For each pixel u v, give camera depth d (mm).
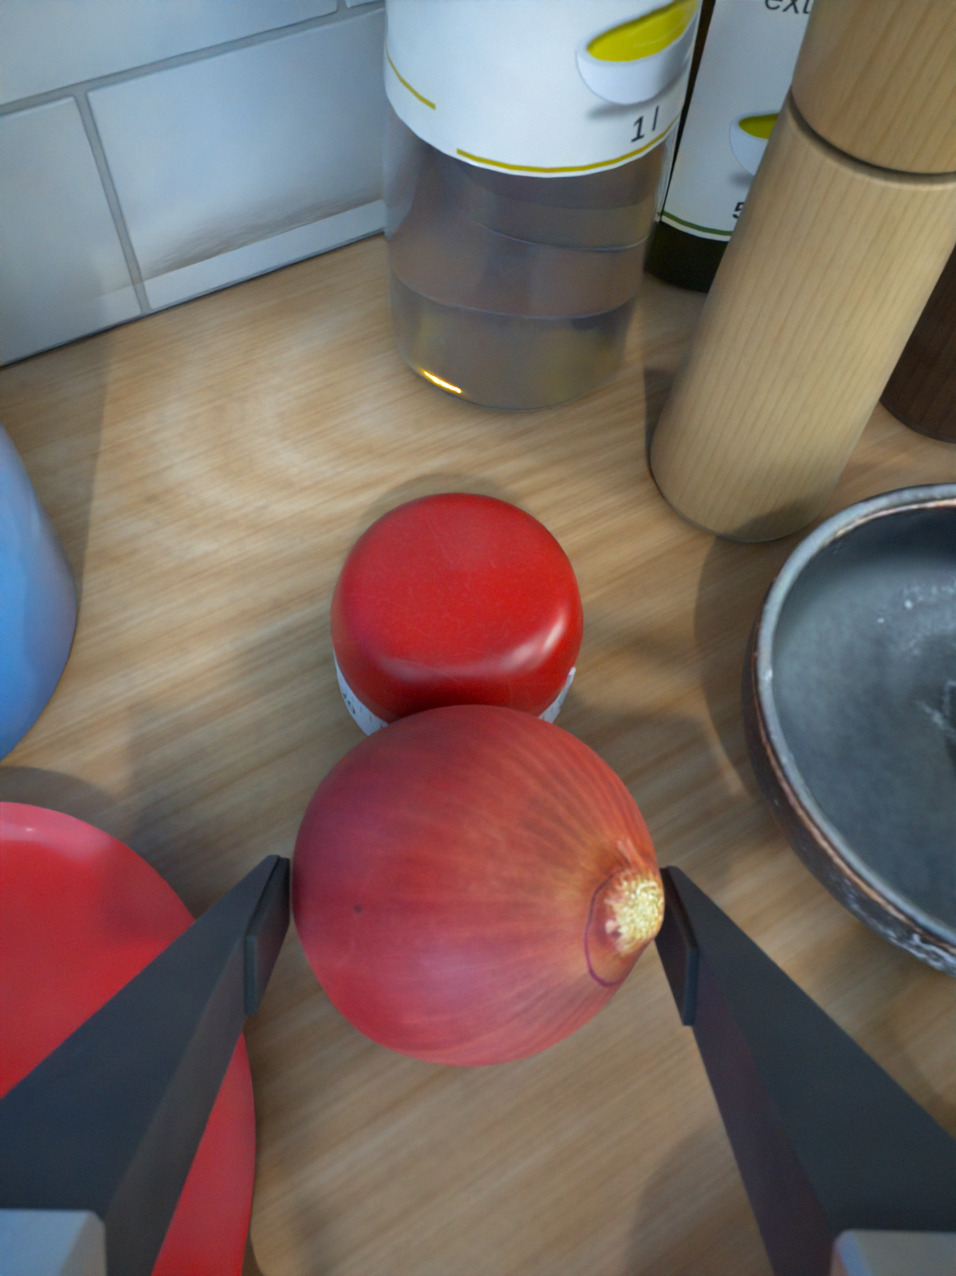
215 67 279
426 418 317
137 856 231
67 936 228
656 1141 220
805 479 274
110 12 253
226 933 170
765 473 271
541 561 236
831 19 187
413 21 229
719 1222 213
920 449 322
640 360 334
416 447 311
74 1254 100
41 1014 221
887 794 248
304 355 327
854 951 242
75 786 252
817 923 245
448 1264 207
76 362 321
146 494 297
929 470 318
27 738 258
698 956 173
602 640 281
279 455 307
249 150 304
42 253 294
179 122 285
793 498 280
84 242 298
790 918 245
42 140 269
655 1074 226
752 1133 139
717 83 287
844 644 267
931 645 270
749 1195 140
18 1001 221
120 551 287
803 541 247
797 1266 120
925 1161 120
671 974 186
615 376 330
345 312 338
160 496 297
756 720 225
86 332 323
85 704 263
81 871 232
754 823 257
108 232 300
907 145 192
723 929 177
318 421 314
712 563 296
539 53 220
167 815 250
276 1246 207
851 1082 135
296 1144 216
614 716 270
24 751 256
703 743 267
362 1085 222
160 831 248
